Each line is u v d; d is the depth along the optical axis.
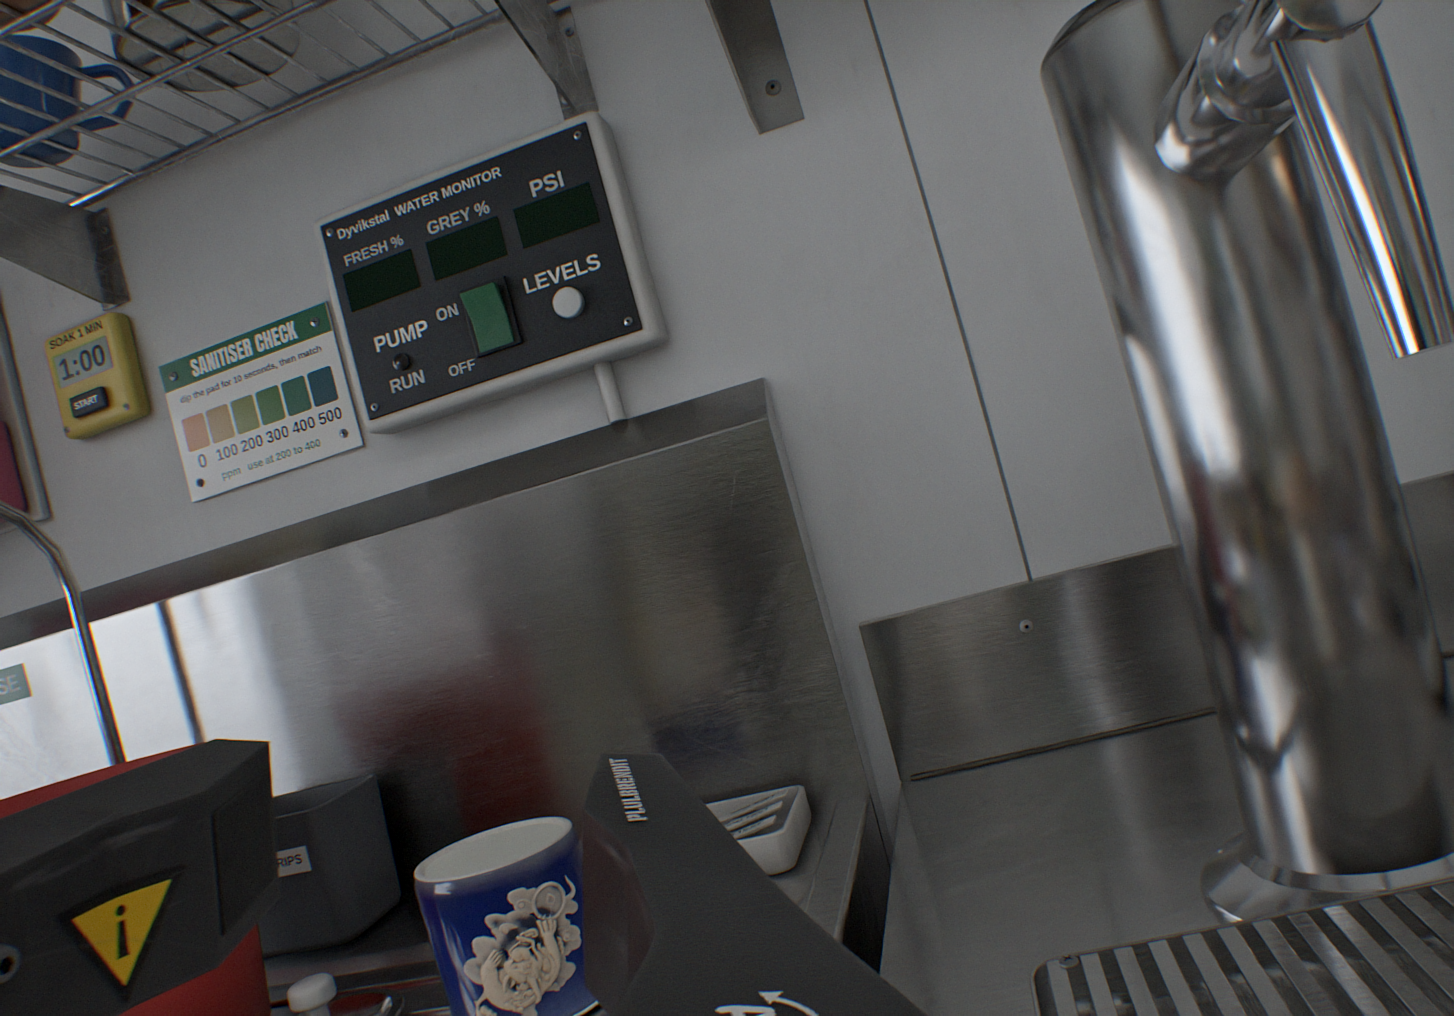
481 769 0.661
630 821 0.126
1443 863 0.314
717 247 0.650
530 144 0.633
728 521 0.617
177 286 0.739
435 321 0.654
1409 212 0.215
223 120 0.723
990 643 0.613
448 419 0.696
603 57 0.659
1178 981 0.282
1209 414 0.329
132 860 0.124
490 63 0.676
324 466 0.719
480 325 0.641
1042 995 0.313
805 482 0.646
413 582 0.665
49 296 0.765
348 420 0.708
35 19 0.515
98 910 0.120
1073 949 0.363
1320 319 0.317
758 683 0.618
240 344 0.724
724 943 0.098
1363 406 0.320
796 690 0.613
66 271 0.706
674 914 0.104
